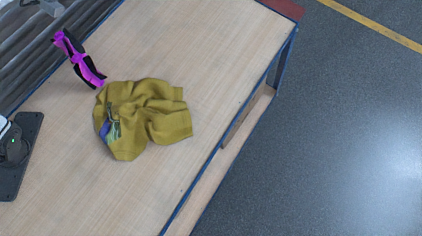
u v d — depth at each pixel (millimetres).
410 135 1742
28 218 877
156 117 947
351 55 1957
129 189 897
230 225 1574
